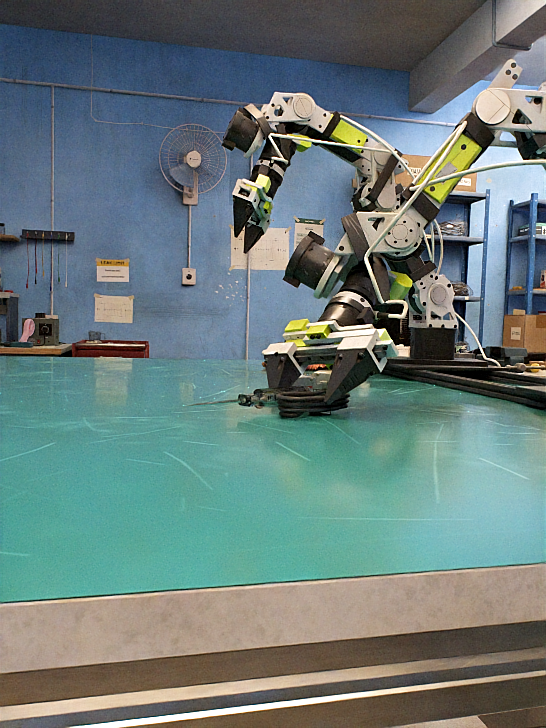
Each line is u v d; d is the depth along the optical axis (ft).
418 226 2.585
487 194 14.468
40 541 0.982
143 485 1.326
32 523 1.065
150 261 14.062
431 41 13.333
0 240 13.341
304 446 1.788
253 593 0.849
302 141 3.967
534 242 14.809
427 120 15.144
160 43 13.760
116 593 0.806
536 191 15.873
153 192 13.964
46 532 1.023
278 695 0.926
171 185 14.033
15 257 13.480
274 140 3.899
